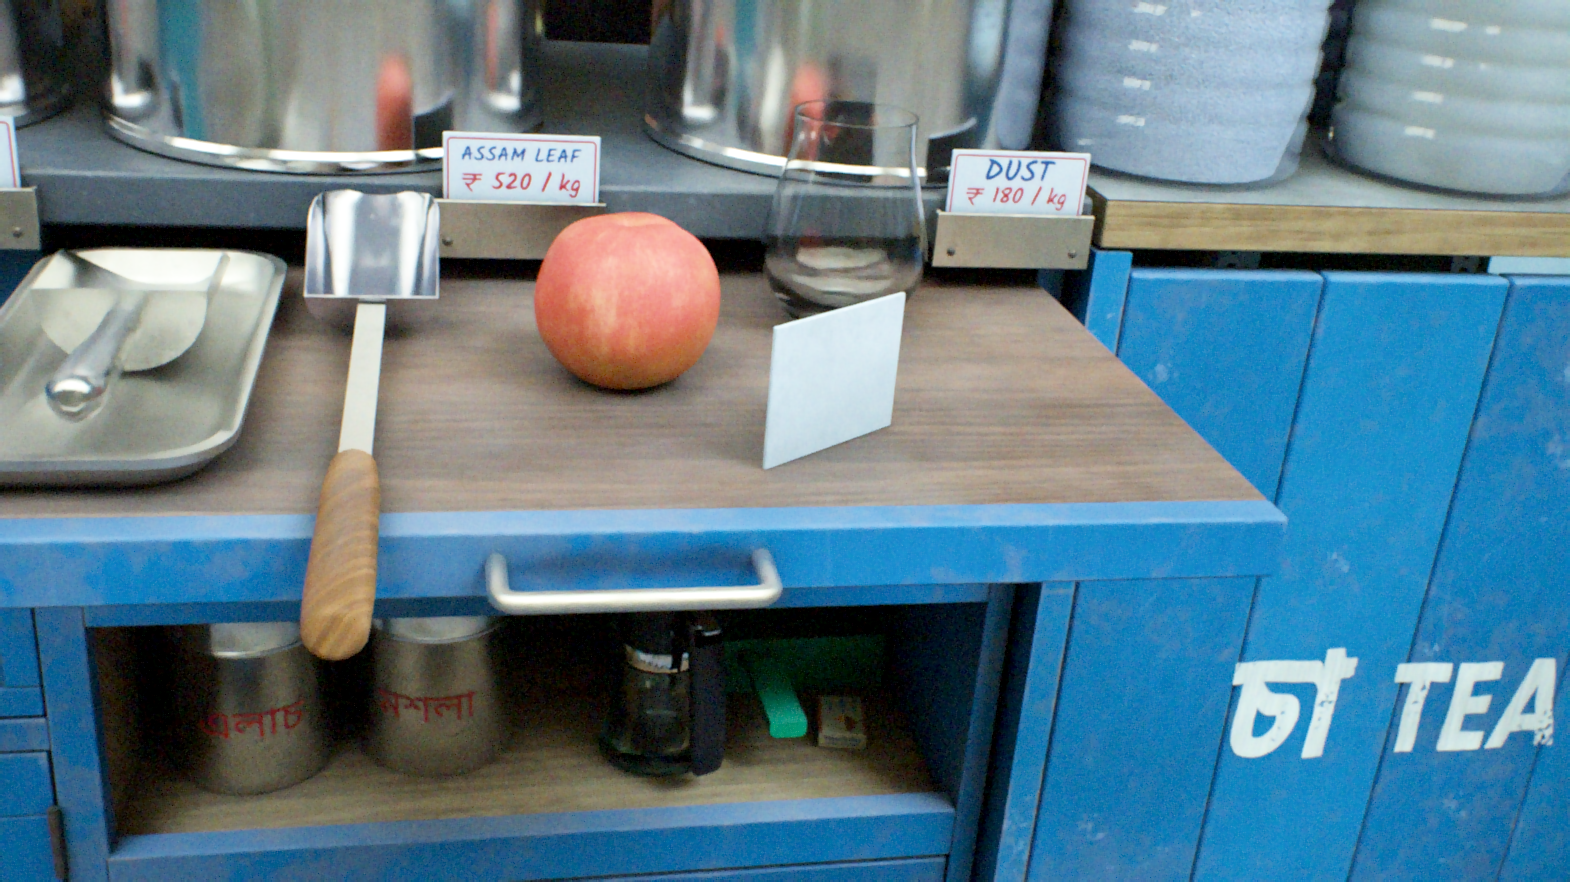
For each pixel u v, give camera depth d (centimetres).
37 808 94.2
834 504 61.9
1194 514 63.6
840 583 61.1
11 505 56.3
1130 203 89.6
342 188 80.4
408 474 61.2
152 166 79.3
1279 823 111.0
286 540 56.0
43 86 85.7
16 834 94.6
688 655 105.5
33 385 65.9
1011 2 86.2
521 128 87.4
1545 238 95.8
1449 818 114.0
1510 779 113.6
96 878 96.9
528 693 119.4
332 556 51.1
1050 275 93.0
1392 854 114.3
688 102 89.1
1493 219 94.6
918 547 61.2
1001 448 68.3
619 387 70.0
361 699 109.4
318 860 99.5
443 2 79.8
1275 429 97.6
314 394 67.8
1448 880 116.5
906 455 66.8
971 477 65.2
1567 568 106.7
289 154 79.5
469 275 84.3
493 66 83.6
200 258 78.5
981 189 86.8
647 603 55.9
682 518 59.6
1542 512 104.3
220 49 77.7
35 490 57.5
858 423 67.8
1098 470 67.0
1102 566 63.2
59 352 69.4
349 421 61.7
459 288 82.2
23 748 92.5
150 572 55.4
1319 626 104.5
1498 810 114.6
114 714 100.0
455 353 73.6
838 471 64.7
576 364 69.2
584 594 55.6
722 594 56.5
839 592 99.0
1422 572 104.4
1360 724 108.7
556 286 67.9
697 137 89.2
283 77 78.0
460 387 69.8
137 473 57.3
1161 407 74.4
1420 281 95.4
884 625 126.0
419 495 59.6
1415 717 109.3
